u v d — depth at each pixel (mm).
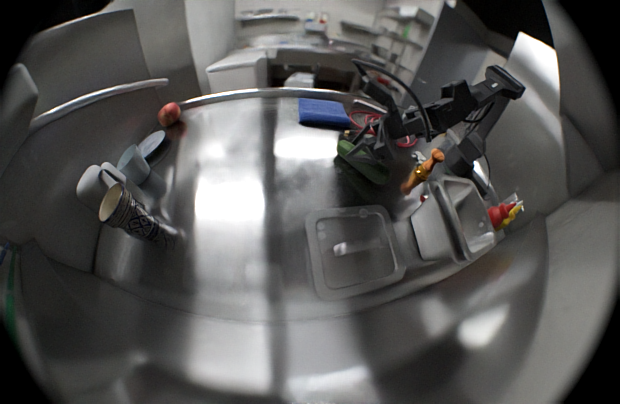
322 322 180
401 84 152
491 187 401
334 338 116
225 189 294
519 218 248
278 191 303
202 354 66
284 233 263
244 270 225
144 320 81
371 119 497
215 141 364
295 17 1309
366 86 196
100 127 146
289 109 467
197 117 429
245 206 280
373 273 240
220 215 266
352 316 188
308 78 1834
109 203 138
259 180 312
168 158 325
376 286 225
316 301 213
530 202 186
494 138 347
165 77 897
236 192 293
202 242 237
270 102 488
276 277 226
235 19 1242
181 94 1174
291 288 220
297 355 86
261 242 252
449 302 108
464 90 127
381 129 263
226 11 888
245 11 1053
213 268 219
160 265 200
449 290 149
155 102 369
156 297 169
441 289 174
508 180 308
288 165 338
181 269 207
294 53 1724
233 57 1325
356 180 337
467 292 105
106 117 157
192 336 93
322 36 1794
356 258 252
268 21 1426
